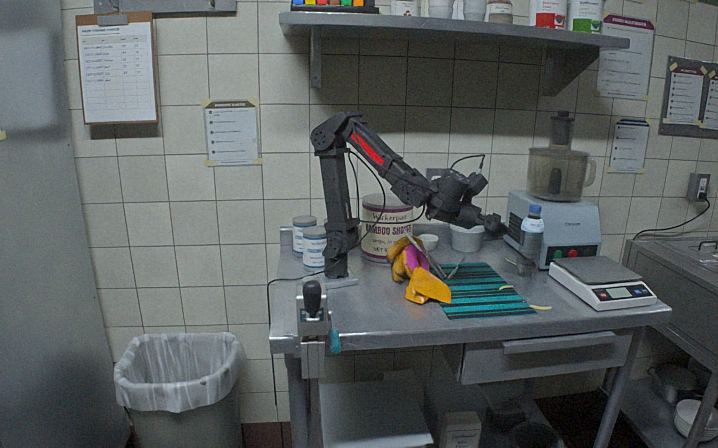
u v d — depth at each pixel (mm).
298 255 1366
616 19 1397
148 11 1163
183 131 1326
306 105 1356
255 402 1666
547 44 1236
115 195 1354
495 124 1458
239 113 1333
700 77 1498
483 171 1504
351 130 1034
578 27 1193
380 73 1357
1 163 901
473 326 991
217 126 1335
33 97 1023
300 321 866
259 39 1276
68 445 1124
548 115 1473
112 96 1218
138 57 1197
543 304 1094
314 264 1254
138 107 1240
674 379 1858
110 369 1463
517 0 1339
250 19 1254
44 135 1086
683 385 1823
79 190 1331
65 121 1197
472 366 1037
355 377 1691
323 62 1323
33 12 986
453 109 1423
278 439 1732
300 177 1423
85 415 1248
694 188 1608
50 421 1048
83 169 1313
